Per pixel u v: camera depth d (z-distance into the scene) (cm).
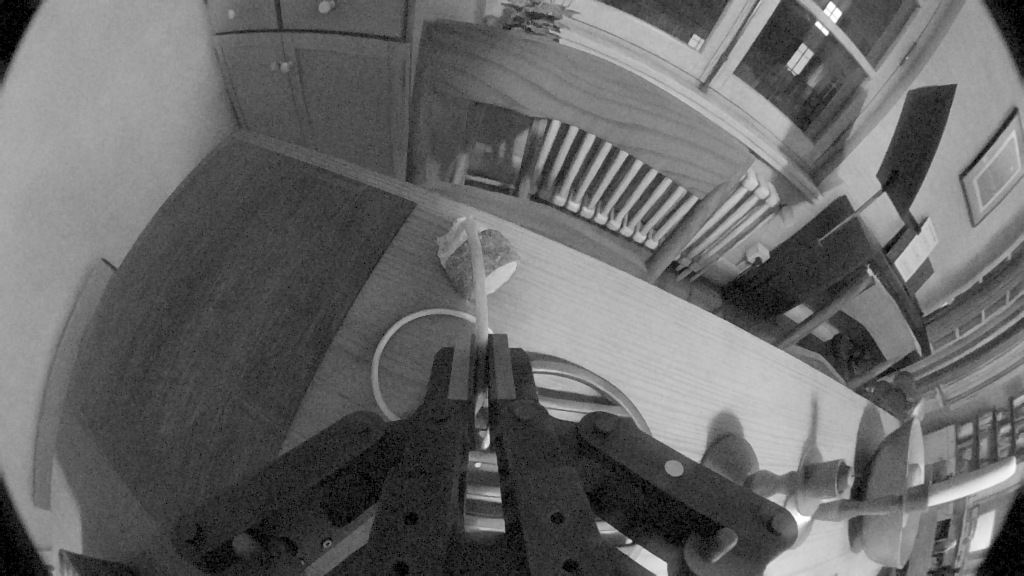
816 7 35.1
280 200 22.8
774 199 78.4
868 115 48.0
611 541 16.4
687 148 28.2
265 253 20.3
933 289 61.9
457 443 6.1
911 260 59.8
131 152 39.8
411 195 26.3
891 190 31.2
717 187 29.6
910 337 26.4
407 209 25.3
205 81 57.0
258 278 19.3
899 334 28.5
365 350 19.4
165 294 15.8
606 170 105.1
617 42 75.9
